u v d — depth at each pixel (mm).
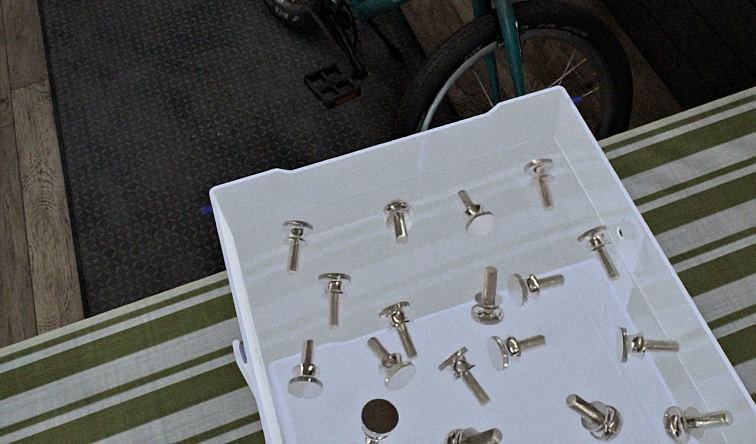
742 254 525
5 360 521
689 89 1613
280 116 1730
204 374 505
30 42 1926
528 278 408
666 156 573
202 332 522
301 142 1685
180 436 484
